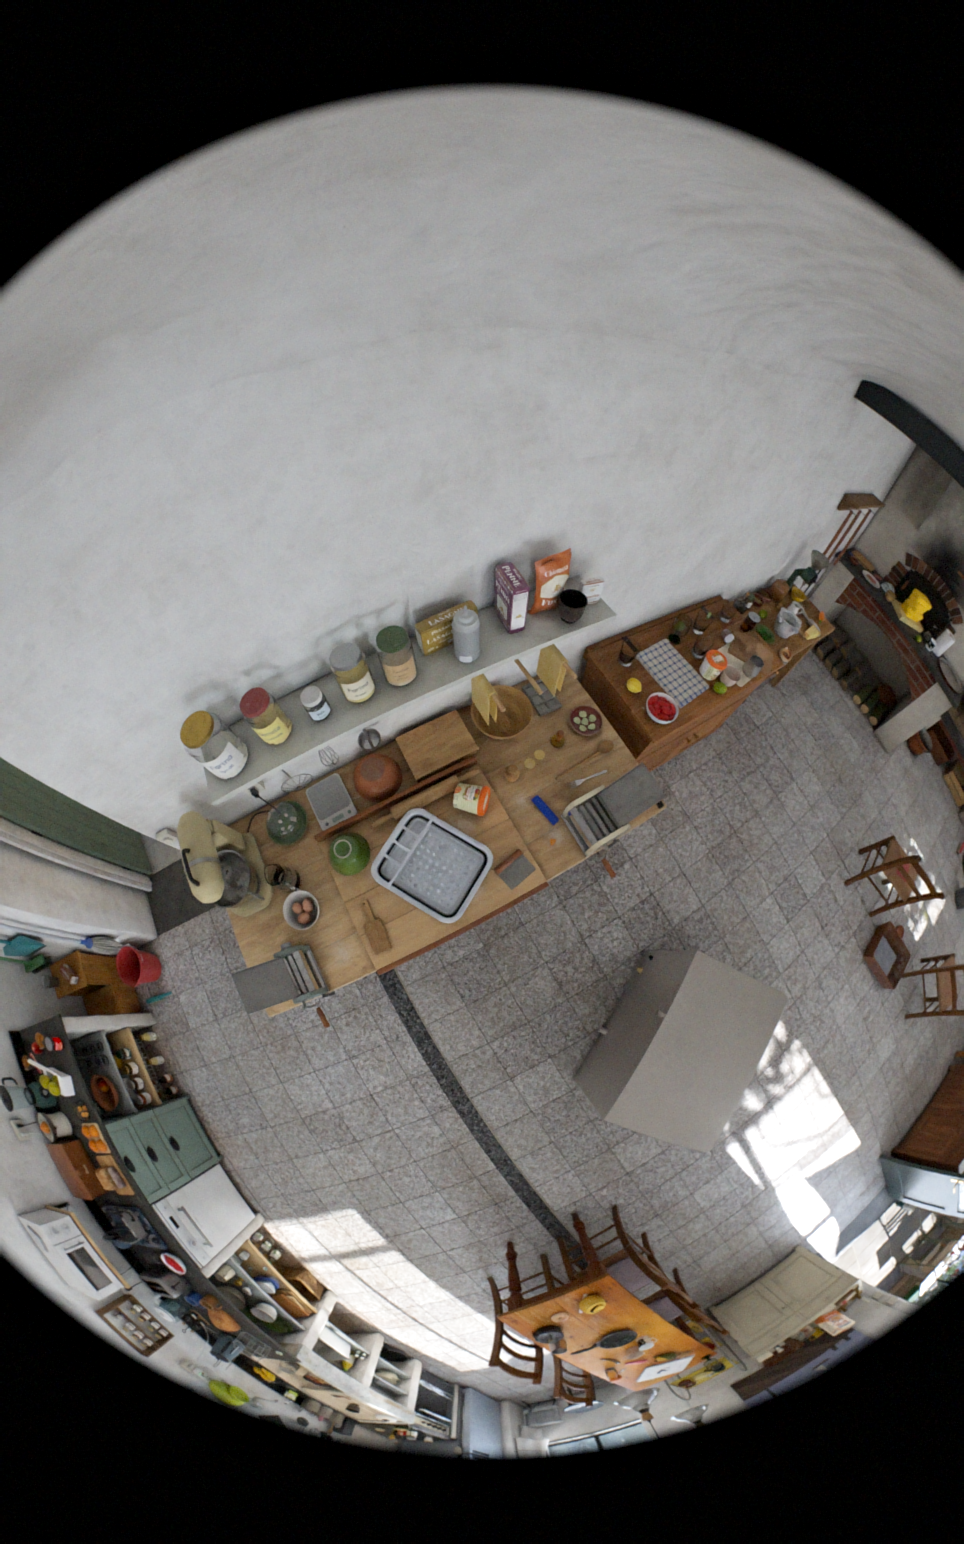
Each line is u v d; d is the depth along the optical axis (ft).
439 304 1.438
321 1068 6.273
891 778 8.836
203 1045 6.180
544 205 0.664
